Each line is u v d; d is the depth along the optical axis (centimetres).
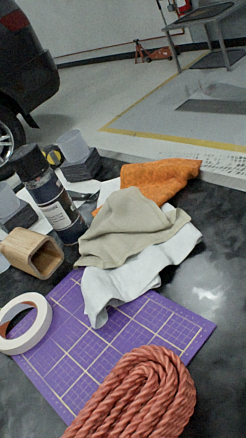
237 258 52.3
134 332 49.4
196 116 284.0
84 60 627.4
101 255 60.2
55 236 77.3
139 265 58.0
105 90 447.8
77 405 44.0
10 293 68.3
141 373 37.5
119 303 54.5
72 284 62.5
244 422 35.0
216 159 224.9
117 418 36.7
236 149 224.3
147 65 461.6
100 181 88.0
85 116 398.5
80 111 421.2
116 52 546.4
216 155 228.4
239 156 217.1
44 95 351.5
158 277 54.7
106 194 80.3
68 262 68.4
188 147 250.8
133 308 52.8
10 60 316.6
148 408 34.9
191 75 364.0
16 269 73.8
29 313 61.2
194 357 43.2
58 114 450.8
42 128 432.3
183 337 45.6
